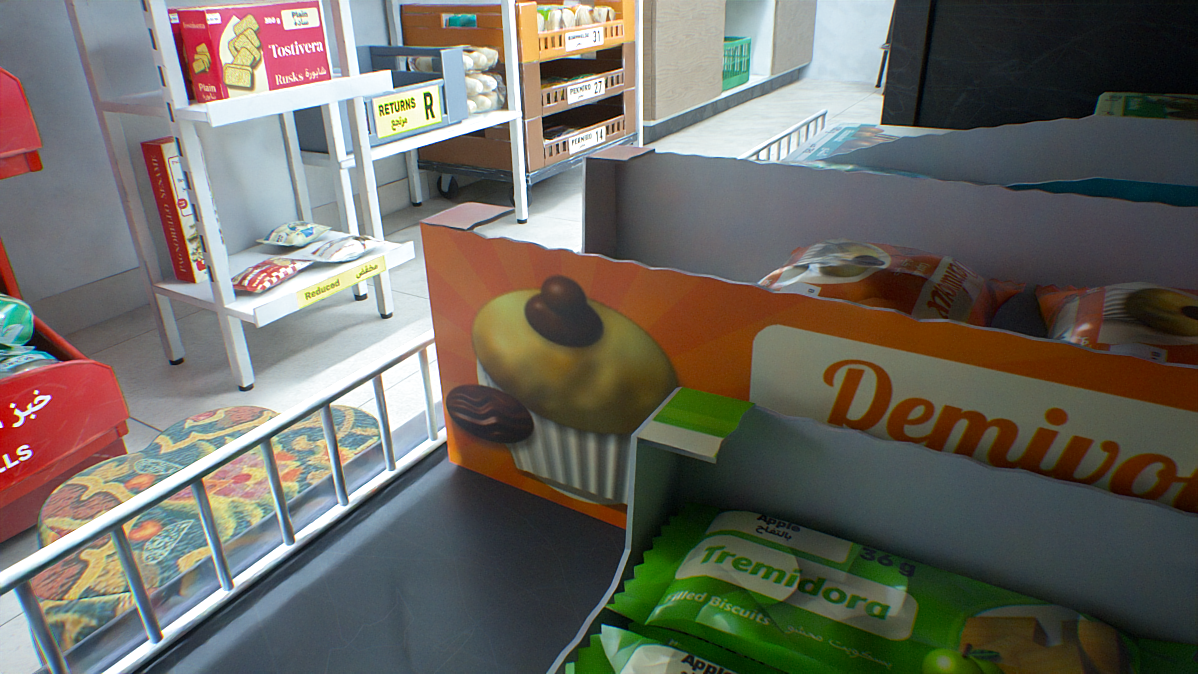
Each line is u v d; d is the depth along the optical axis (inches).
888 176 11.92
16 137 34.19
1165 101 20.39
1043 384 6.92
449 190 92.36
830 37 166.70
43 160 57.80
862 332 7.66
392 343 58.10
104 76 47.88
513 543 10.37
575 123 104.46
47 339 41.45
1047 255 11.13
